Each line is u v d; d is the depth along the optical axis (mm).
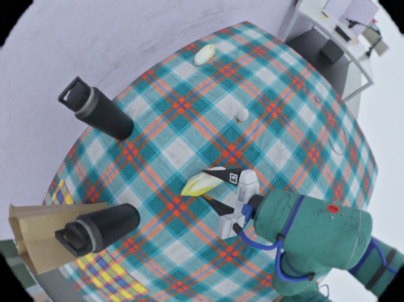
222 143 428
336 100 482
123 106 451
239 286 332
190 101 454
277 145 430
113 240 225
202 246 367
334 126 452
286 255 176
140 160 415
